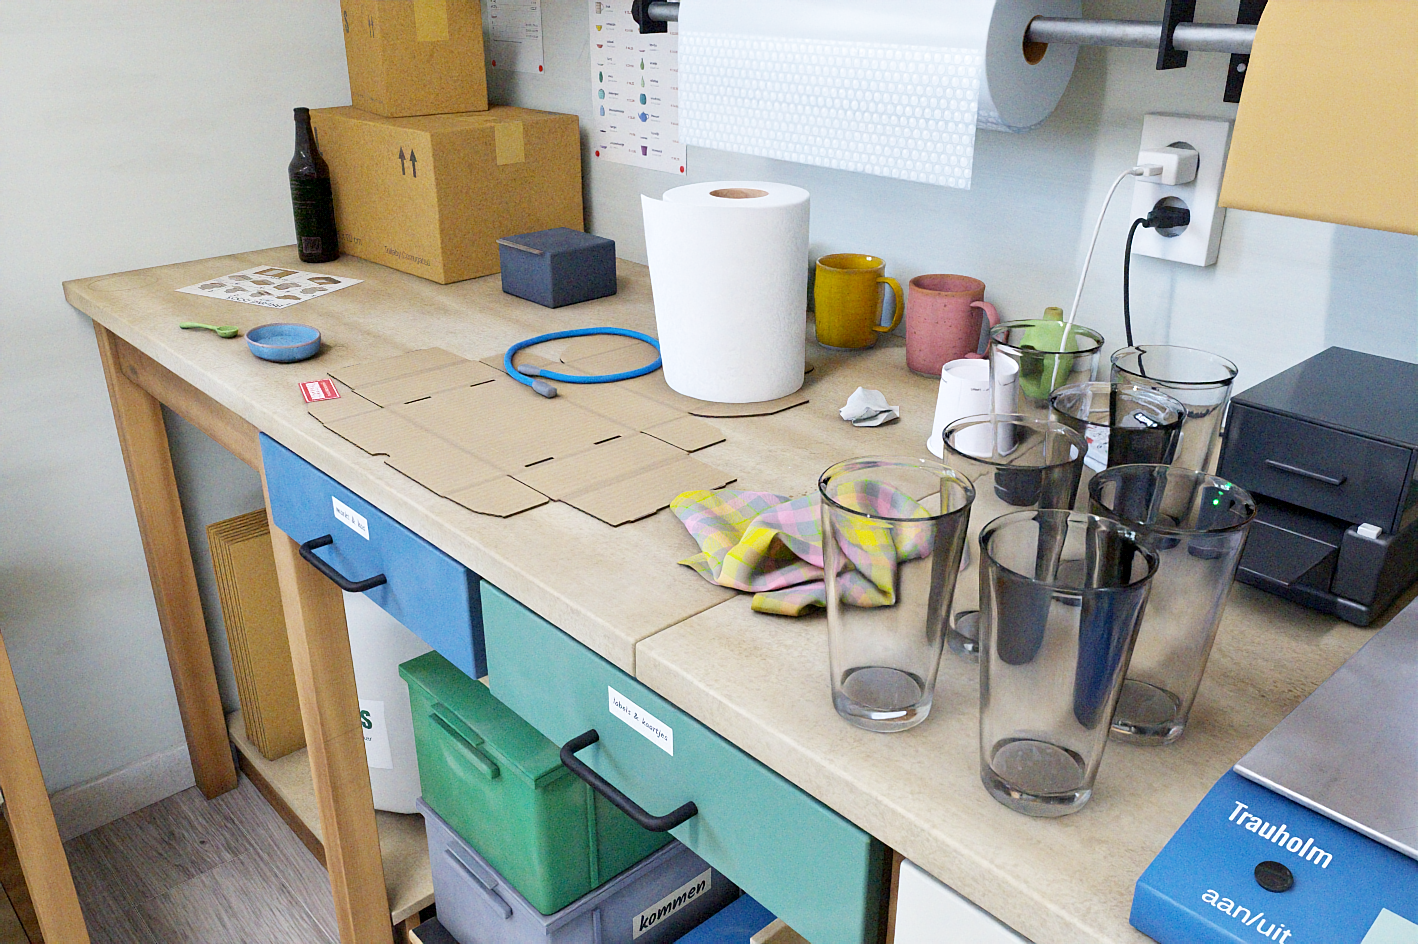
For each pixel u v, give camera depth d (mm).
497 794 1323
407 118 1688
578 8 1705
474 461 1060
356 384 1252
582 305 1543
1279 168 846
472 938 1509
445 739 1361
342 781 1476
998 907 595
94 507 1795
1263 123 847
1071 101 1173
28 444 1704
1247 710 713
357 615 1637
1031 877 585
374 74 1692
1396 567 796
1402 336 1006
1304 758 579
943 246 1338
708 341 1174
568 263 1519
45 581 1779
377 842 1544
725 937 1453
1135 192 1123
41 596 1781
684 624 807
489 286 1632
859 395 1172
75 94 1610
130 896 1799
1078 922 559
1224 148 1050
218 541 1771
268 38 1759
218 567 1809
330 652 1406
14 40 1543
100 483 1790
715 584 855
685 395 1218
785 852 728
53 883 1321
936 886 633
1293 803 560
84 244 1674
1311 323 1059
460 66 1720
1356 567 784
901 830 634
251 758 1927
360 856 1532
